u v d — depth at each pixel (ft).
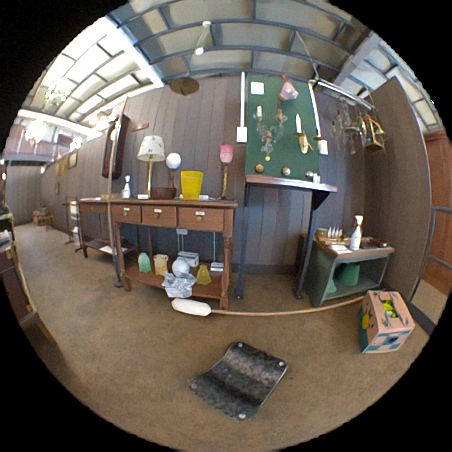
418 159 1.142
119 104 4.602
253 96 2.991
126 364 1.108
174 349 1.812
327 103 3.909
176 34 2.661
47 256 2.736
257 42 3.487
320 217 4.621
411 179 1.655
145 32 1.814
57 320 0.902
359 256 2.436
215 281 3.555
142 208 2.745
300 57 3.679
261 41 3.365
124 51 2.434
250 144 3.200
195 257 4.155
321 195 2.971
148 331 2.081
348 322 2.072
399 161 2.075
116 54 2.405
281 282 4.462
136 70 4.426
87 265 3.700
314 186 2.459
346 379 0.655
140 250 5.216
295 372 1.280
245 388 1.002
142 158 3.902
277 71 5.607
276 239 4.861
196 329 2.436
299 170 3.177
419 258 1.224
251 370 1.304
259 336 2.298
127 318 2.229
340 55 2.312
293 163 3.169
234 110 4.374
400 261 2.070
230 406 0.651
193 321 2.665
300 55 3.613
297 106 2.917
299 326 2.433
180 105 4.475
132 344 1.608
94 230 5.594
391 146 2.291
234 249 5.027
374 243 2.768
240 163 4.632
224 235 2.701
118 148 4.517
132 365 1.147
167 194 2.917
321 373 1.066
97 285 2.912
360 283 3.029
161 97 4.458
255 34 2.908
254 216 4.823
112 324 1.870
